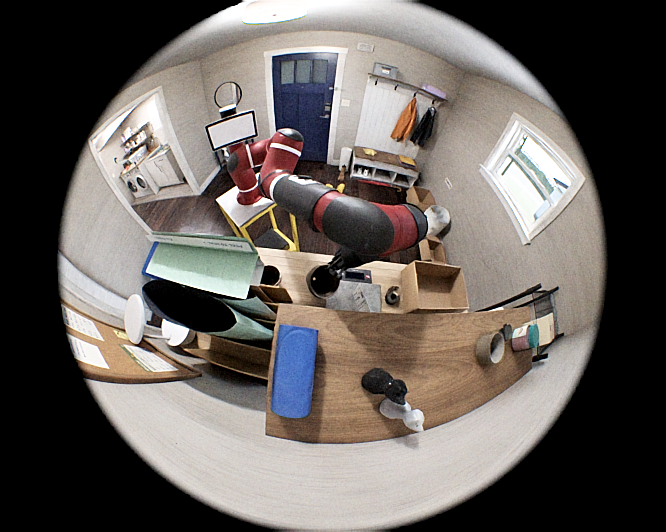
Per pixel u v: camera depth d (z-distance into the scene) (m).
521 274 0.775
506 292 0.925
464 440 0.107
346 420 0.217
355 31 0.550
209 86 1.093
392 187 2.619
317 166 2.697
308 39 0.720
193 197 2.196
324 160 2.704
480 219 1.316
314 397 0.236
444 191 1.972
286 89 1.490
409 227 0.264
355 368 0.267
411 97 1.424
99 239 0.453
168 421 0.084
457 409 0.214
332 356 0.275
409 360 0.278
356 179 2.605
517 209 0.836
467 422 0.164
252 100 1.577
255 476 0.065
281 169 0.429
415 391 0.246
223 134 0.542
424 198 2.440
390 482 0.067
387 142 2.227
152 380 0.157
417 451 0.130
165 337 0.437
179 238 0.282
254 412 0.268
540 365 0.190
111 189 0.484
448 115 1.487
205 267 0.298
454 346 0.291
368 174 2.606
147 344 0.329
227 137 0.569
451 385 0.247
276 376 0.206
